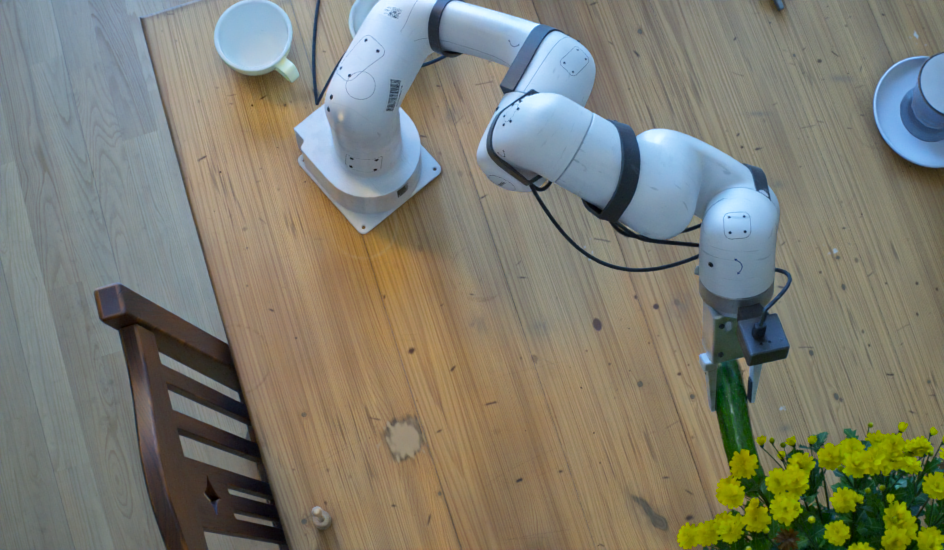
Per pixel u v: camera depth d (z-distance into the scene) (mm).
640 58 2014
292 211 1952
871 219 1969
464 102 1993
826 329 1932
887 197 1977
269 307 1921
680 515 1871
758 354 1547
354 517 1861
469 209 1958
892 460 1529
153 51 2000
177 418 1667
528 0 2030
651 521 1869
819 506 1602
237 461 2632
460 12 1688
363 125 1707
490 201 1962
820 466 1561
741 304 1591
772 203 1599
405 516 1863
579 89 1634
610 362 1915
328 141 1896
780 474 1534
